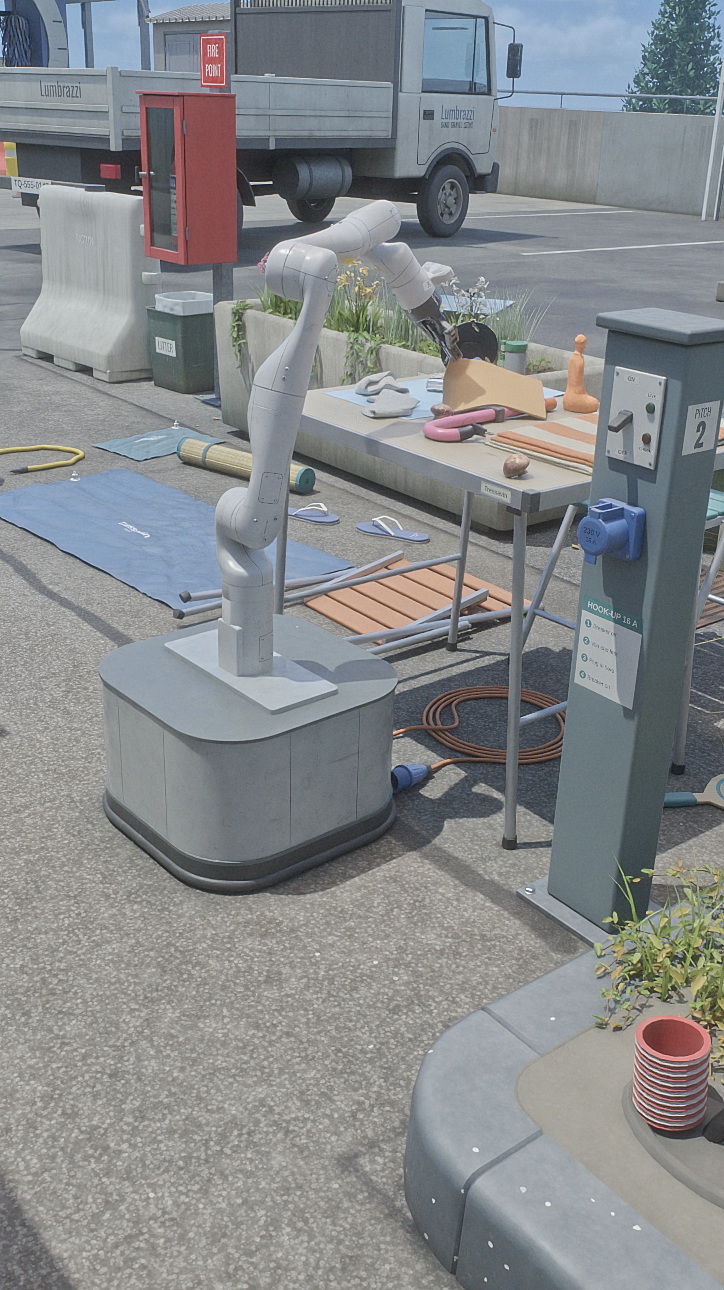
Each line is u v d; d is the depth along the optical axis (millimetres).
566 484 2028
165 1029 1831
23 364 6193
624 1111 1505
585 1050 1602
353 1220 1529
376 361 4139
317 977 1949
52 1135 1639
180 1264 1464
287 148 10493
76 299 6150
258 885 2145
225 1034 1825
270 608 2211
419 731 2720
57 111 9484
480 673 3006
